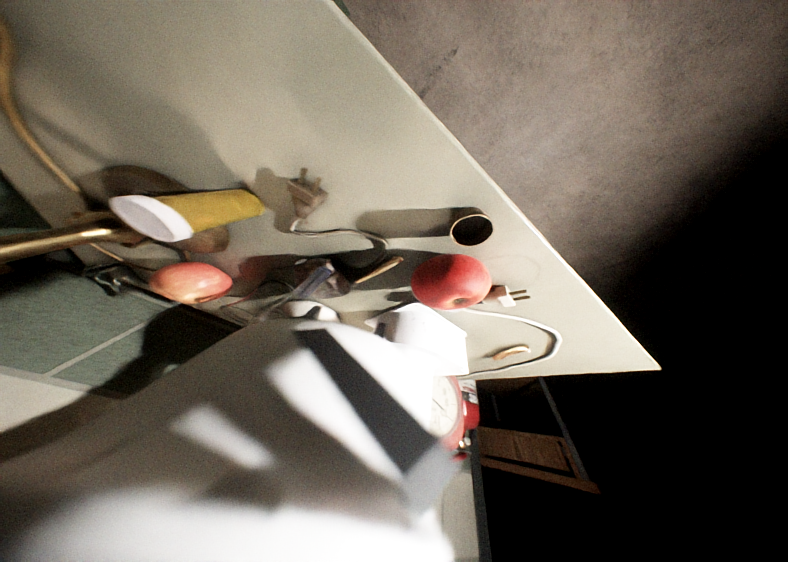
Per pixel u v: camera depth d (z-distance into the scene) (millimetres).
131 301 411
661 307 1026
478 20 467
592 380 1853
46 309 340
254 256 255
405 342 225
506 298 196
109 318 378
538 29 461
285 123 132
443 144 124
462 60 519
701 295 925
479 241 146
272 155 150
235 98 127
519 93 544
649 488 1613
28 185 232
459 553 499
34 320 327
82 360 331
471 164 130
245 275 296
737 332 1057
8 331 307
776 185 587
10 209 290
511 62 506
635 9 420
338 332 61
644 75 482
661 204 679
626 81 494
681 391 1684
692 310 1002
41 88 145
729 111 499
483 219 157
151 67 123
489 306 241
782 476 1540
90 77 133
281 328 58
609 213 732
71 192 227
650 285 936
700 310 993
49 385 300
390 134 125
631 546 1452
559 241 854
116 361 352
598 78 499
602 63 480
